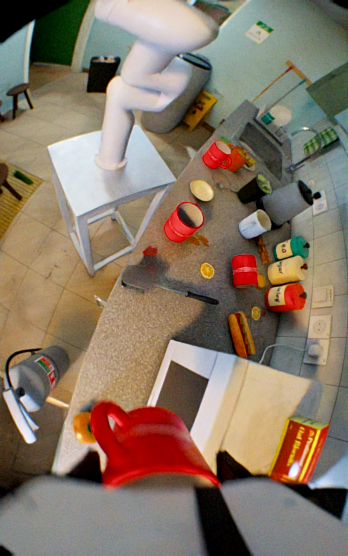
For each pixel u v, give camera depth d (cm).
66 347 100.0
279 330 68.5
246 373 24.1
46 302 96.3
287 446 24.7
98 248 119.5
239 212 66.9
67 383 95.8
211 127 195.3
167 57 13.4
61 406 89.4
